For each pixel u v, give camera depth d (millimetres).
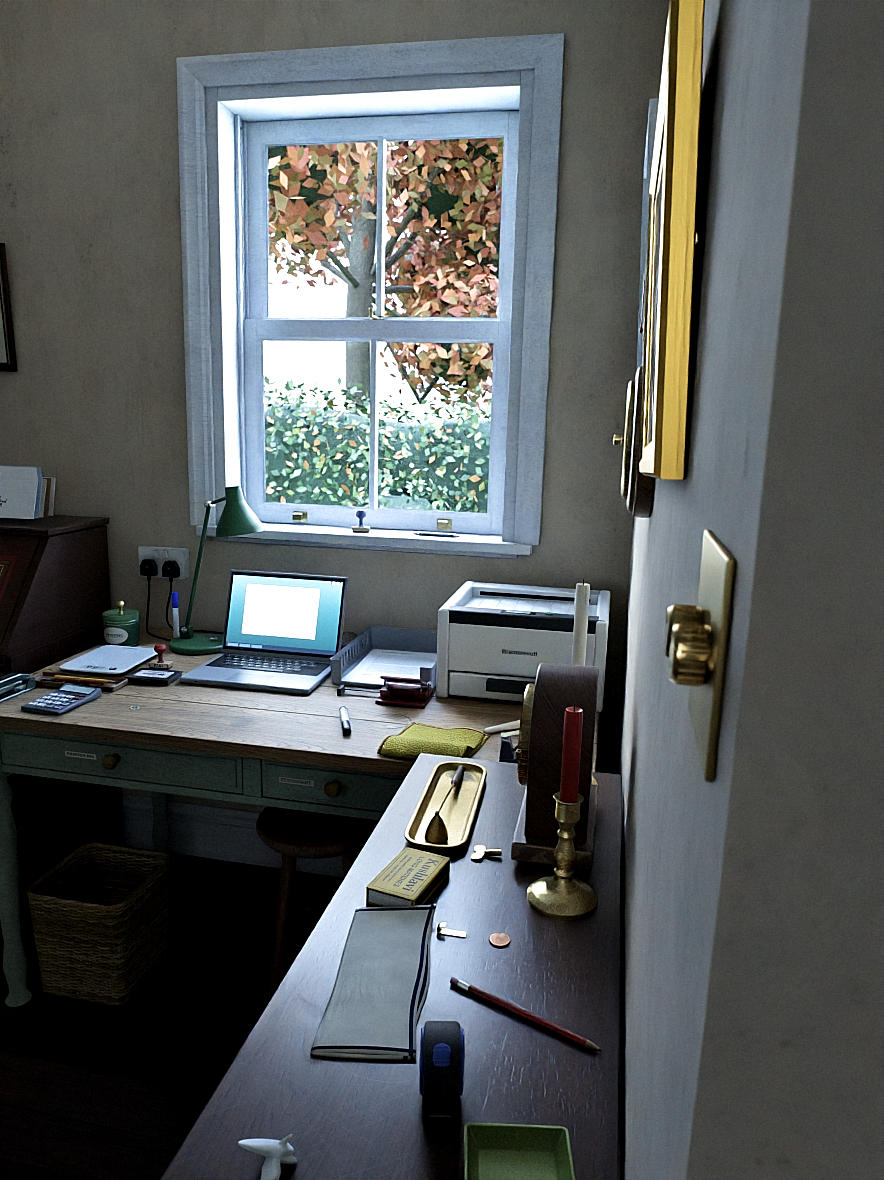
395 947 946
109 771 1782
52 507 2397
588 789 1114
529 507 2231
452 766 1439
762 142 323
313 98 2170
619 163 2039
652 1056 518
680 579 572
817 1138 316
